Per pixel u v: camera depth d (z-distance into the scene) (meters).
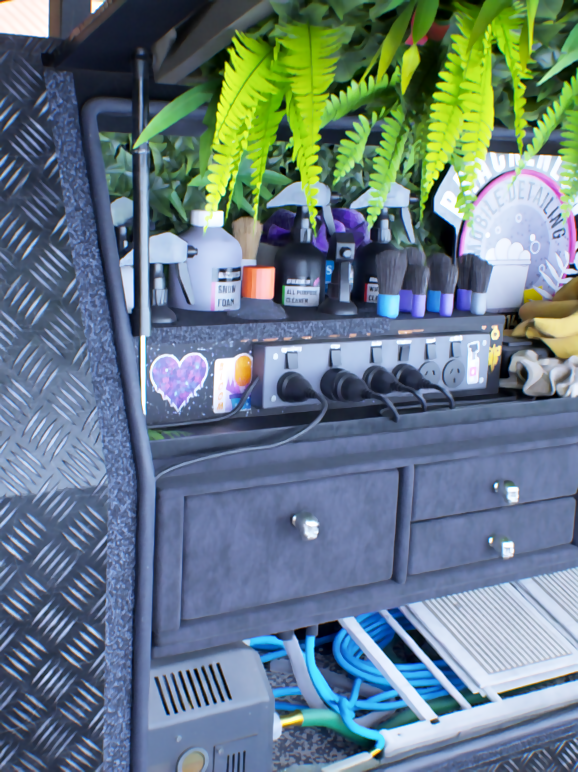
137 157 1.298
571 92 1.394
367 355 1.692
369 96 1.345
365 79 1.407
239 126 1.156
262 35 1.263
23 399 1.223
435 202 2.109
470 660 1.895
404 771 1.595
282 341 1.642
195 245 1.698
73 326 1.271
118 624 1.321
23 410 1.220
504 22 1.062
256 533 1.458
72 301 1.277
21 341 1.236
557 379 1.837
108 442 1.291
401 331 1.760
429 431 1.640
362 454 1.571
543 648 1.971
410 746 1.724
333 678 1.970
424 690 1.919
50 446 1.227
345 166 1.264
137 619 1.322
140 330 1.322
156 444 1.413
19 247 1.258
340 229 1.923
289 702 1.910
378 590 1.581
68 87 1.362
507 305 2.254
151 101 1.402
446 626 1.956
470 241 2.172
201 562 1.421
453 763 1.667
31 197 1.278
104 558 1.266
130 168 1.881
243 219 2.008
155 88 1.430
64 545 1.237
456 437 1.670
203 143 1.224
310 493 1.493
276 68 1.152
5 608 1.213
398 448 1.612
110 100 1.371
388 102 1.357
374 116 1.287
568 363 1.949
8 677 1.229
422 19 1.033
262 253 1.983
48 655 1.250
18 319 1.239
